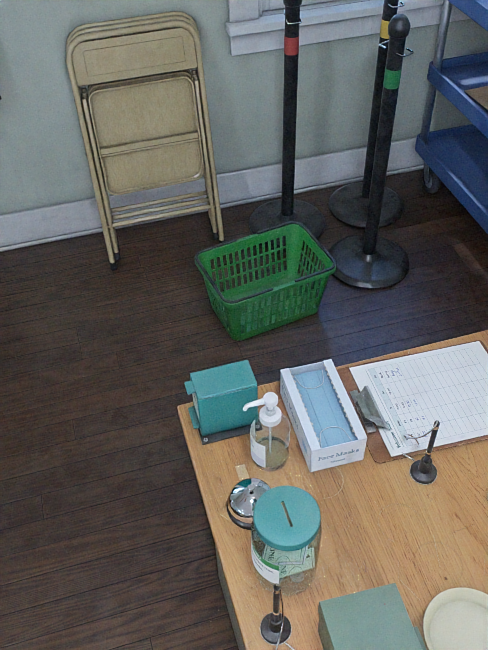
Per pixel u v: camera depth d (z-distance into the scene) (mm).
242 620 1056
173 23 2387
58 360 2441
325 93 2813
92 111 2471
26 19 2307
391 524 1159
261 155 2931
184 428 1307
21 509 2039
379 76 2566
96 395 2328
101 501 2050
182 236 2903
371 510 1178
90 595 1855
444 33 2627
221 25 2503
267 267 2752
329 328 2512
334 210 2960
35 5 2285
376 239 2650
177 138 2582
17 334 2535
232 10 2457
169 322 2556
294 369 1318
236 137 2838
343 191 3035
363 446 1215
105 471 2121
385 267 2678
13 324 2571
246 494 1149
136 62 2420
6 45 2345
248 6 2463
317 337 2483
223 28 2513
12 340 2515
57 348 2481
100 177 2573
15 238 2853
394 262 2699
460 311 2552
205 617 1806
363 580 1094
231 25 2471
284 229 2563
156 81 2459
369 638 940
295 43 2365
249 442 1280
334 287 2661
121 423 2245
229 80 2658
